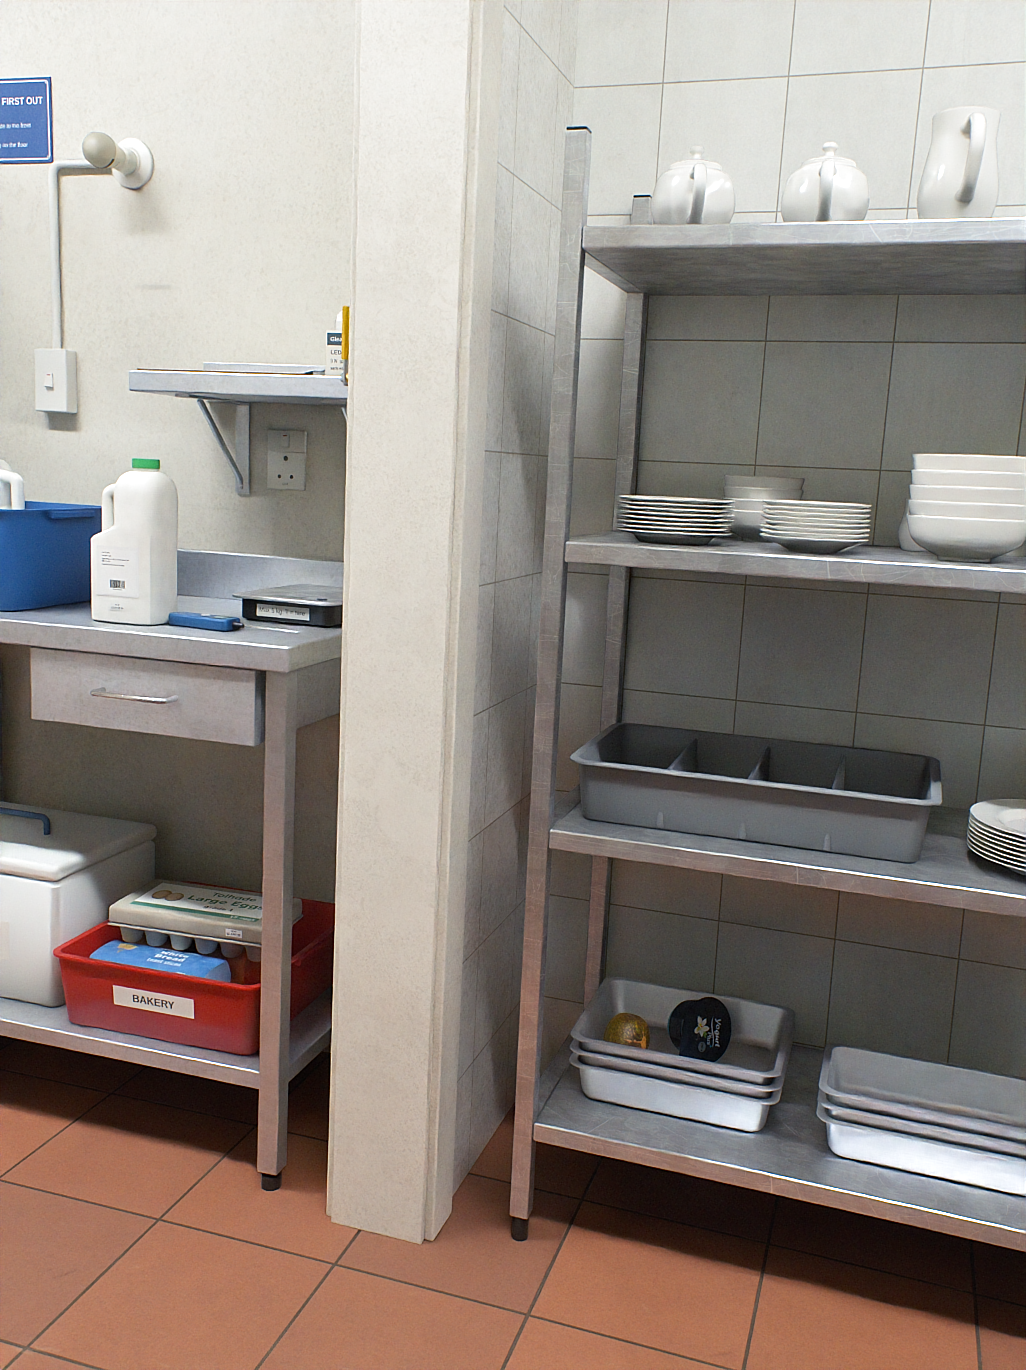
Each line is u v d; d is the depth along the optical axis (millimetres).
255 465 2384
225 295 2351
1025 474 1629
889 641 2069
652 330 2114
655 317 2110
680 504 1743
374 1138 1924
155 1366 1654
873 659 2081
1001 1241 1710
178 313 2387
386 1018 1887
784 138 2007
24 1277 1817
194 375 2117
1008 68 1897
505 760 2097
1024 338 1942
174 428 2426
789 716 2138
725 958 2237
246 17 2258
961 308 1963
